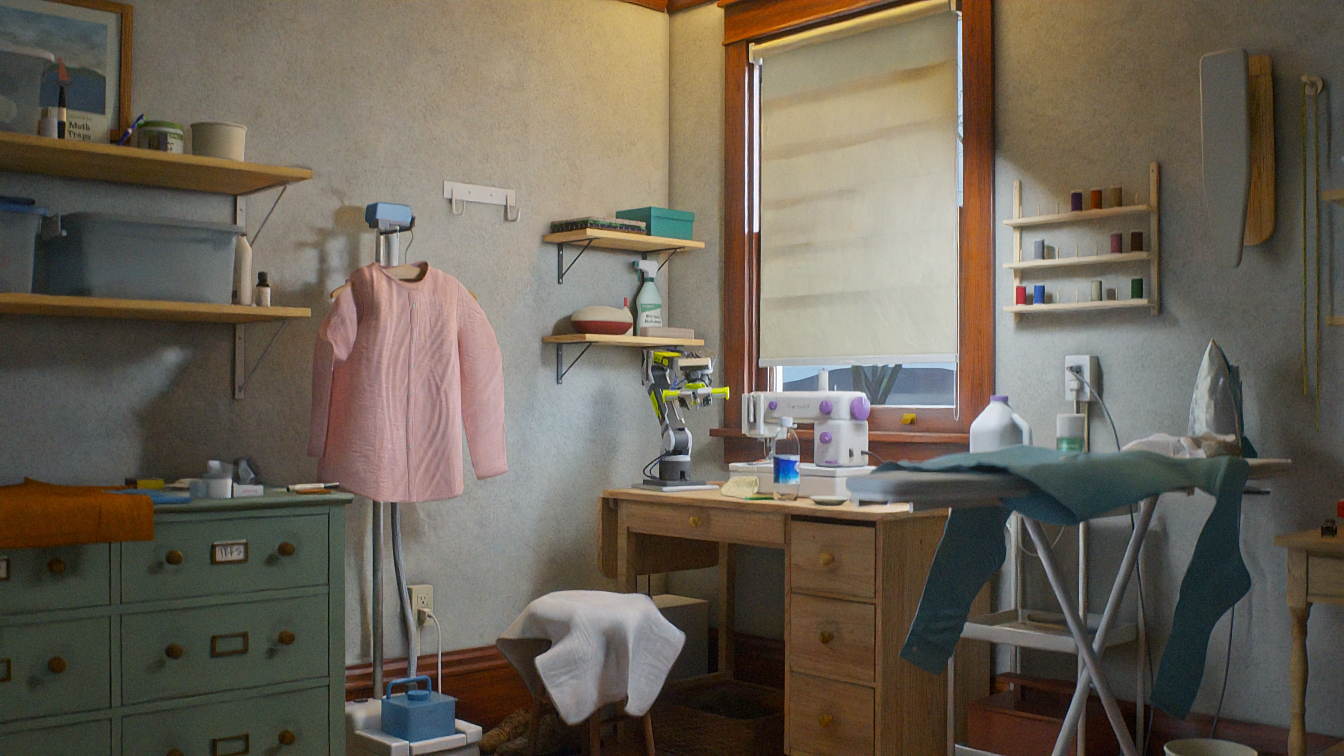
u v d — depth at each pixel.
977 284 3.567
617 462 4.348
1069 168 3.383
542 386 4.137
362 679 3.677
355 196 3.688
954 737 3.378
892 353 3.815
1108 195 3.301
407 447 3.403
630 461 4.387
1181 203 3.158
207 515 2.821
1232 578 2.317
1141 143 3.235
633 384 4.397
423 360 3.441
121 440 3.237
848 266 3.940
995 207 3.548
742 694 4.057
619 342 4.131
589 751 3.730
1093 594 3.323
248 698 2.884
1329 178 2.898
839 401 3.520
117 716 2.684
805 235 4.068
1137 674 3.177
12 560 2.546
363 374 3.301
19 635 2.553
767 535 3.449
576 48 4.234
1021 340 3.486
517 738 3.722
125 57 3.225
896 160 3.814
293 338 3.558
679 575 4.452
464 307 3.576
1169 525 3.174
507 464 3.689
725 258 4.277
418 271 3.492
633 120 4.401
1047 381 3.427
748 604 4.214
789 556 3.391
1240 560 2.339
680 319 4.459
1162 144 3.194
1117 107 3.283
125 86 3.225
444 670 3.859
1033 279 3.460
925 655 2.631
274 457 3.519
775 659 4.093
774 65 4.174
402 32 3.792
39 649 2.579
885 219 3.840
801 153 4.084
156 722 2.741
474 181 3.964
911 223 3.771
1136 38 3.245
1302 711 2.500
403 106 3.795
